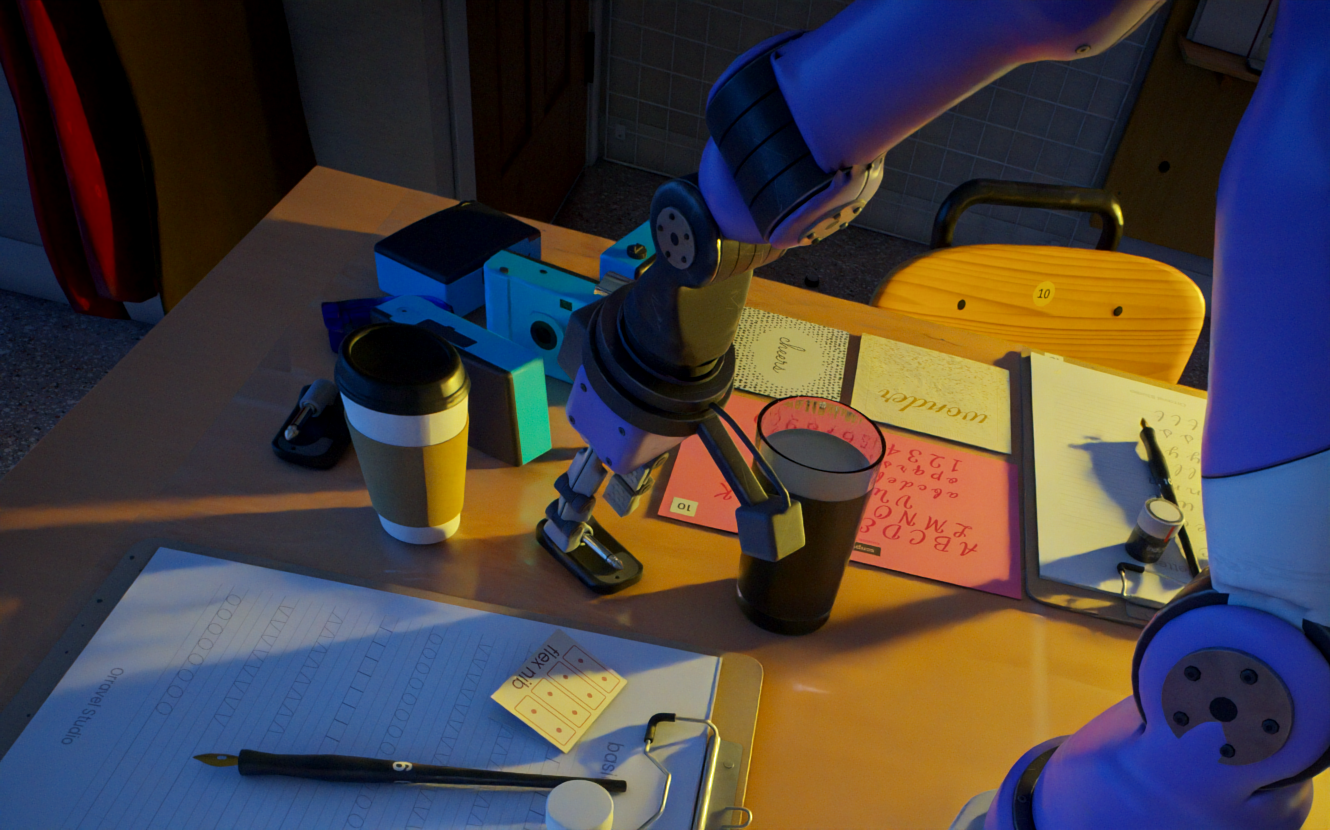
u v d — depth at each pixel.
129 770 0.471
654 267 0.412
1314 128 0.246
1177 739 0.354
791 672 0.606
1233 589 0.323
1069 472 0.790
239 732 0.496
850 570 0.674
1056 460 0.796
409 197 0.843
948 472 0.763
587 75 2.457
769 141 0.346
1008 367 0.881
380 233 0.801
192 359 0.663
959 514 0.734
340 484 0.622
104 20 1.088
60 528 0.556
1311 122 0.246
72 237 1.264
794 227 0.361
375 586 0.574
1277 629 0.316
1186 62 2.225
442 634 0.560
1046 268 0.996
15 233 1.782
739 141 0.351
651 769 0.534
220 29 1.313
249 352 0.680
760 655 0.610
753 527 0.486
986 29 0.290
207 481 0.601
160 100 1.214
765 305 0.858
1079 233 2.729
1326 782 0.647
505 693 0.524
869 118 0.328
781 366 0.803
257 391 0.658
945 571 0.692
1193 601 0.333
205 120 1.311
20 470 0.575
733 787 0.541
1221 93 2.414
